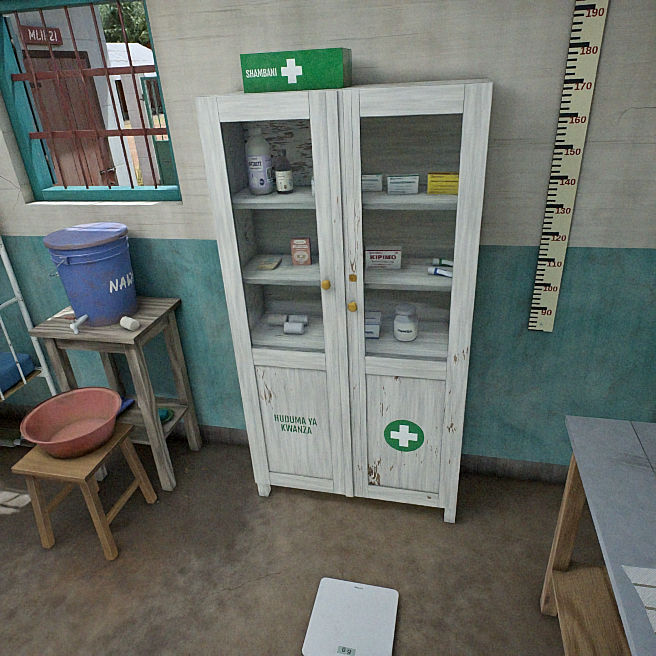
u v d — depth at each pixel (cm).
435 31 164.4
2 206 235.1
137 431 238.6
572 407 215.4
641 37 153.0
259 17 174.3
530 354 208.7
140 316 219.9
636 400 207.3
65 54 360.4
